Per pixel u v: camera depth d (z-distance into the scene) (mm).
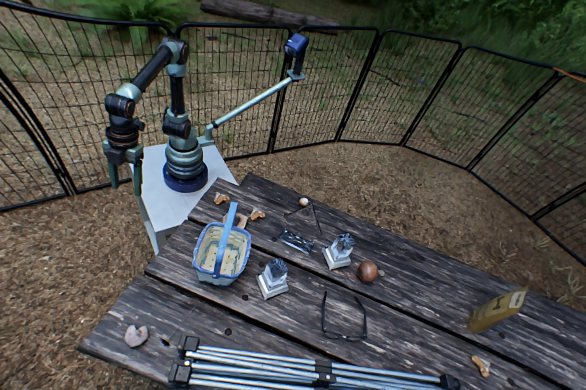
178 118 1036
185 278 1008
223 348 861
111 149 743
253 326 963
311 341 975
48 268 1658
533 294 1705
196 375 809
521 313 1222
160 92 2643
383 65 4083
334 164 2681
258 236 1166
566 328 1229
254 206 1248
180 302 959
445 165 3033
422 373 992
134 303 928
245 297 1009
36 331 1493
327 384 879
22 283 1600
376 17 4314
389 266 1217
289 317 1005
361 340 1013
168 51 847
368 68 2346
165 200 1242
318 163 2642
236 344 922
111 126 724
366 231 1713
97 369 1442
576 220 2918
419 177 2829
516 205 2848
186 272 1021
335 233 1257
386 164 2840
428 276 1230
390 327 1063
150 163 1340
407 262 1249
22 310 1534
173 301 956
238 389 797
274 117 2288
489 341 1116
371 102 3454
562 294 2346
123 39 3042
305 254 1163
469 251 2404
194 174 1250
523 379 1063
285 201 1715
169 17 3348
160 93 2657
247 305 998
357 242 1254
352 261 1191
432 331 1089
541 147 3664
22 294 1572
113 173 817
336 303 1071
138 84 747
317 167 2608
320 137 2737
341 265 1141
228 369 802
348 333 1017
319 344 975
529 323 1202
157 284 977
